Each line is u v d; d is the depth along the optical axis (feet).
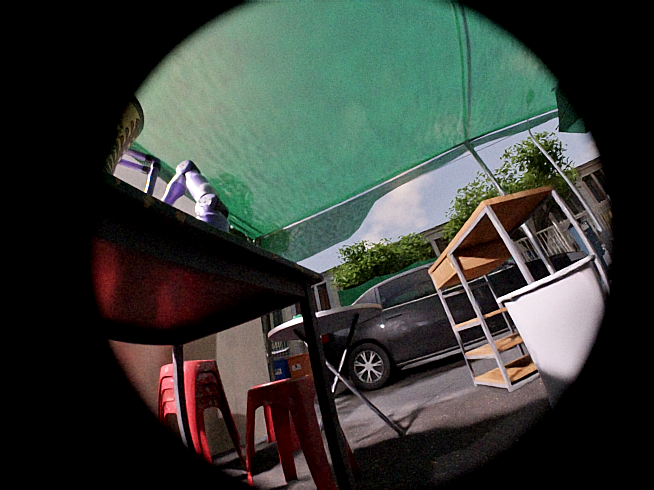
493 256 5.271
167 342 2.652
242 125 5.286
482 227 4.501
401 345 9.891
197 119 4.904
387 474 2.456
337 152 6.546
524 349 7.187
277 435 2.944
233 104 4.841
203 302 2.111
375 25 4.172
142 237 0.997
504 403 3.481
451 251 5.142
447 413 4.086
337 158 6.719
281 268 1.900
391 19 4.123
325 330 5.755
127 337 2.201
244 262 1.630
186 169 2.321
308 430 2.239
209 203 2.022
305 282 2.292
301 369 17.956
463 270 5.146
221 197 7.003
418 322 9.984
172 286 1.673
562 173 17.372
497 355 4.200
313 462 2.039
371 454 3.239
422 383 7.946
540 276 9.521
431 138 6.964
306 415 2.338
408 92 5.544
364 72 4.921
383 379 9.675
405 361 9.709
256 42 3.975
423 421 4.087
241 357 6.144
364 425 4.942
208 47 3.794
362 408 6.763
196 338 2.649
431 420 4.000
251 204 7.526
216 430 4.500
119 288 1.476
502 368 4.087
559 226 16.898
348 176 7.409
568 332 1.655
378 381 9.722
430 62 5.024
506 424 2.680
